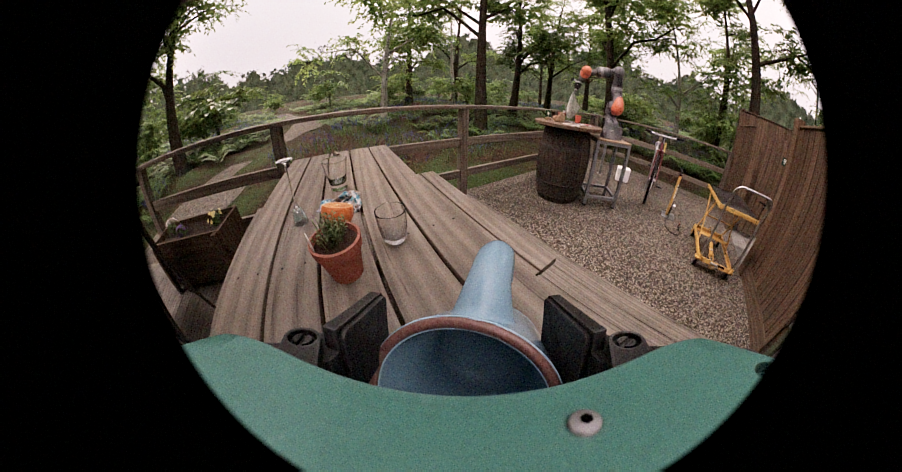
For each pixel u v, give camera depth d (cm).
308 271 32.4
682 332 61.2
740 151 149.9
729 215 144.8
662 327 70.4
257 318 17.0
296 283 28.4
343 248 31.3
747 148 127.0
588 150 202.1
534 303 33.2
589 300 102.1
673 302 84.0
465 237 51.9
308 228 45.9
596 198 214.3
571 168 201.6
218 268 53.5
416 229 53.4
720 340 40.8
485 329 6.0
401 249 45.2
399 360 6.7
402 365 6.9
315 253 27.2
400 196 70.5
